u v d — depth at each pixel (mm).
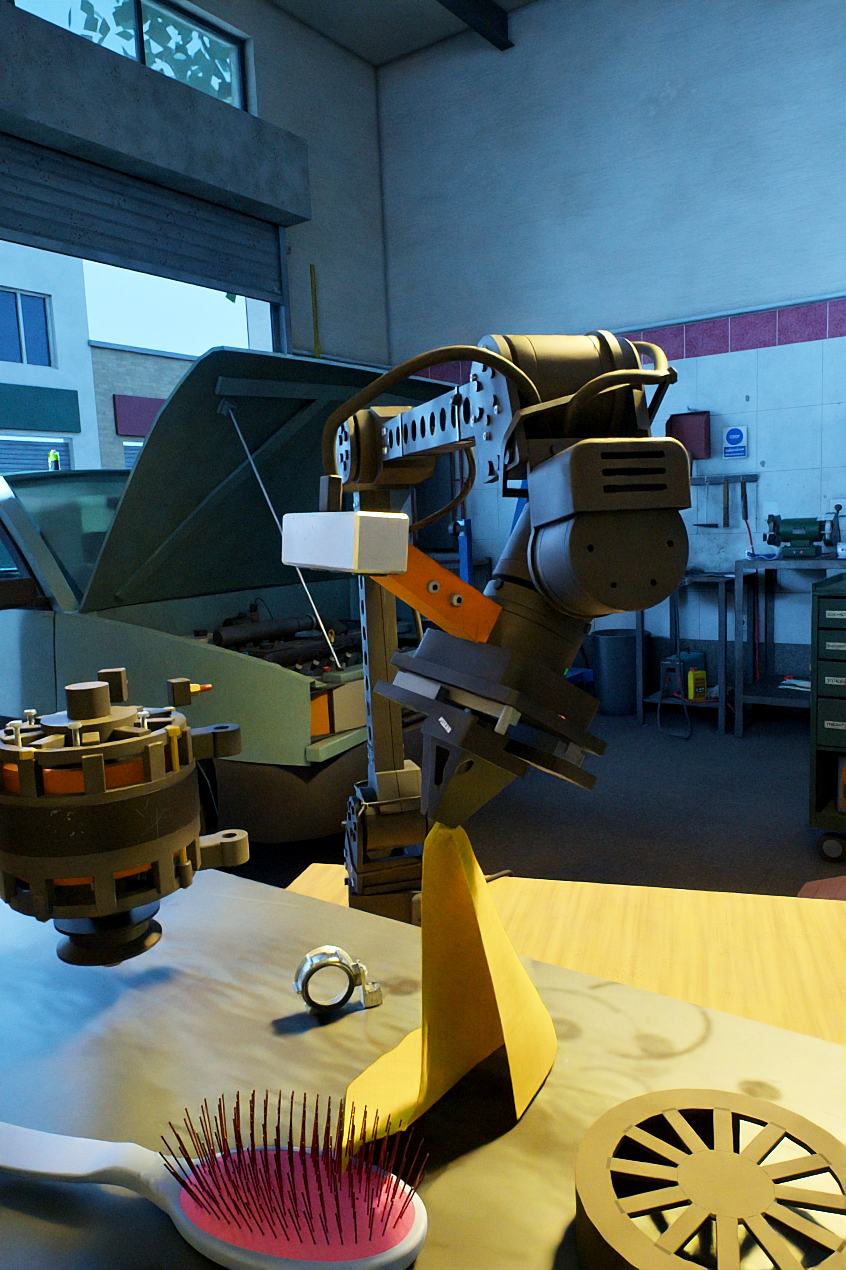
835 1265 323
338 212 5789
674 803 3605
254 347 5436
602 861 3044
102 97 4012
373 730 941
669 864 2994
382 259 6175
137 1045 537
